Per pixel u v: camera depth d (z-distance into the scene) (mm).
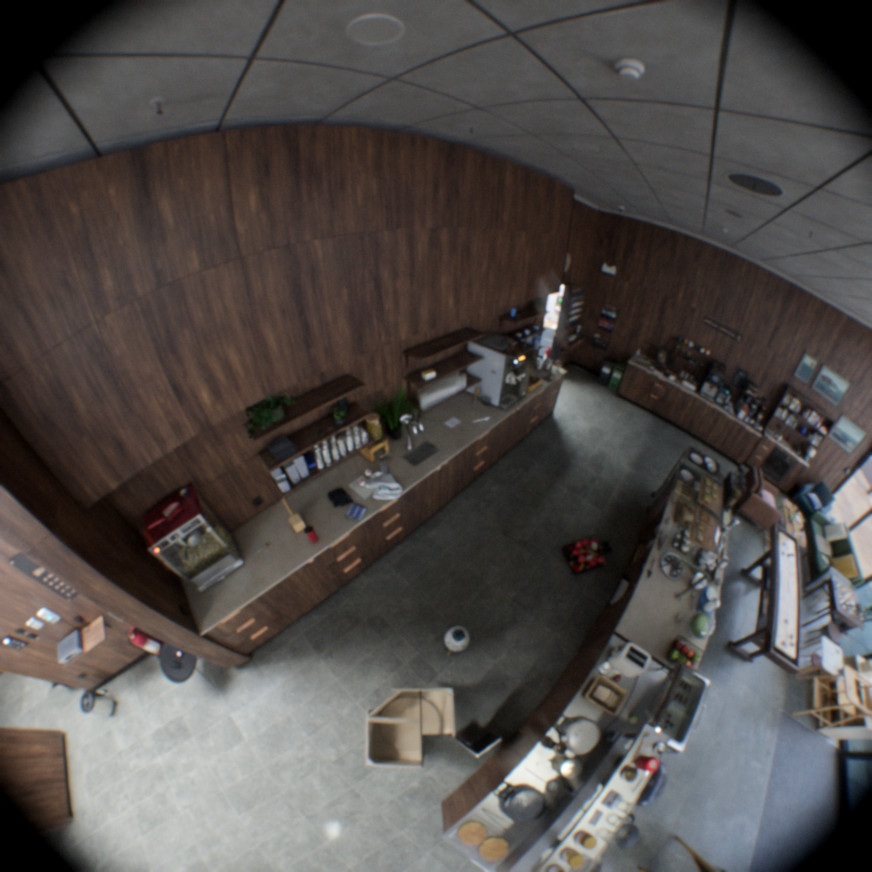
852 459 2109
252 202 1044
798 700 1058
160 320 1027
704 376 4416
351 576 2864
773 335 2939
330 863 790
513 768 1146
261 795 1168
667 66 260
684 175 1083
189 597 1812
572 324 5874
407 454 3134
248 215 1075
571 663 2127
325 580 2557
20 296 375
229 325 1343
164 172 618
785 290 2375
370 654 2413
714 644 2034
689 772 1075
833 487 2502
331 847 911
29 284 389
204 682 1897
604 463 4304
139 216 661
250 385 1619
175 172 658
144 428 1188
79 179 349
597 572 2994
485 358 3499
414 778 1522
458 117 1105
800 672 1229
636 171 1446
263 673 2130
